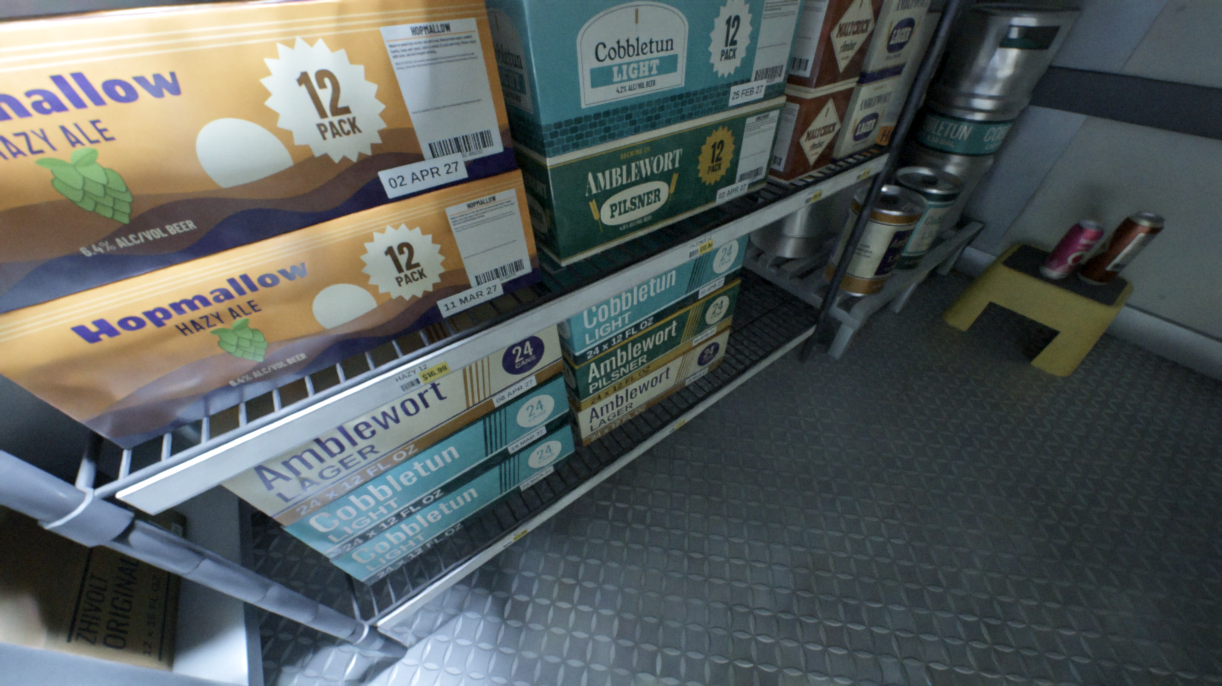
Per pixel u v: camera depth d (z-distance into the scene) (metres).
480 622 0.755
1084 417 1.052
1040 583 0.780
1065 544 0.830
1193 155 1.009
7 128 0.209
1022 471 0.948
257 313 0.328
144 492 0.311
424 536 0.663
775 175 0.677
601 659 0.712
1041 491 0.912
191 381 0.327
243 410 0.355
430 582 0.655
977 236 1.455
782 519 0.882
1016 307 1.176
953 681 0.678
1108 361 1.192
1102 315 1.045
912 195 1.016
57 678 0.325
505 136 0.370
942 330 1.304
